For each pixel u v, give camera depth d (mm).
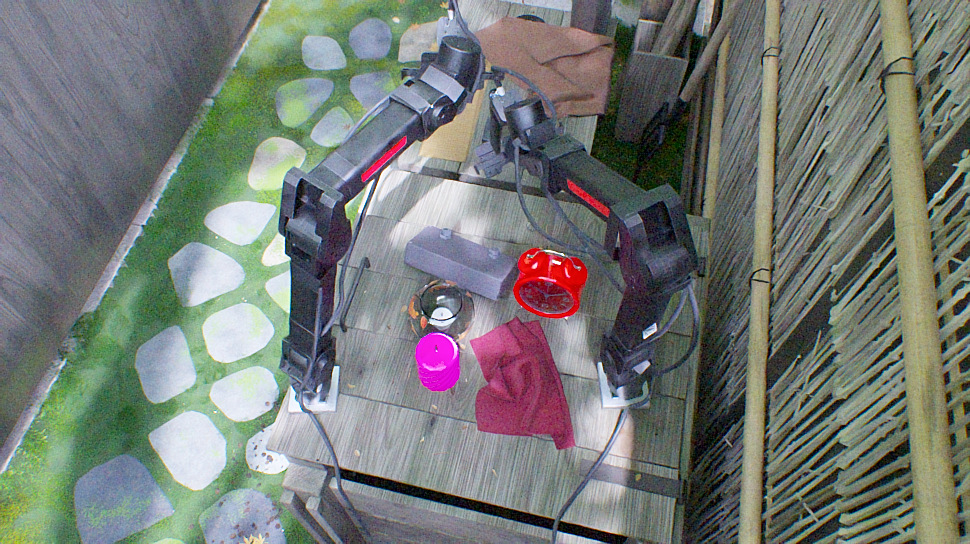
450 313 1362
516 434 1261
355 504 1396
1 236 1888
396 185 1536
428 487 1217
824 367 1065
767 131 1569
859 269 974
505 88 1787
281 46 2938
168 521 1996
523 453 1245
